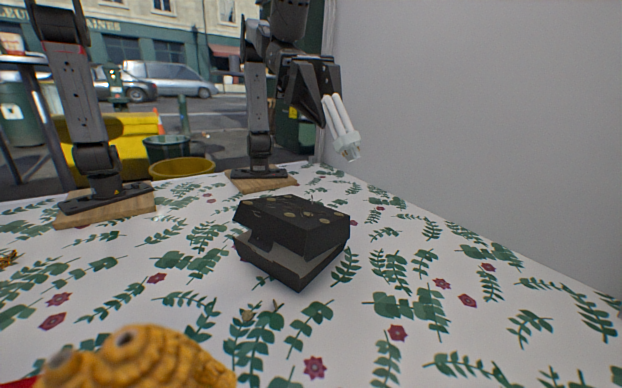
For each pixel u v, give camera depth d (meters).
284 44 0.430
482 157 0.560
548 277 0.469
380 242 0.547
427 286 0.432
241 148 4.097
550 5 0.431
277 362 0.303
